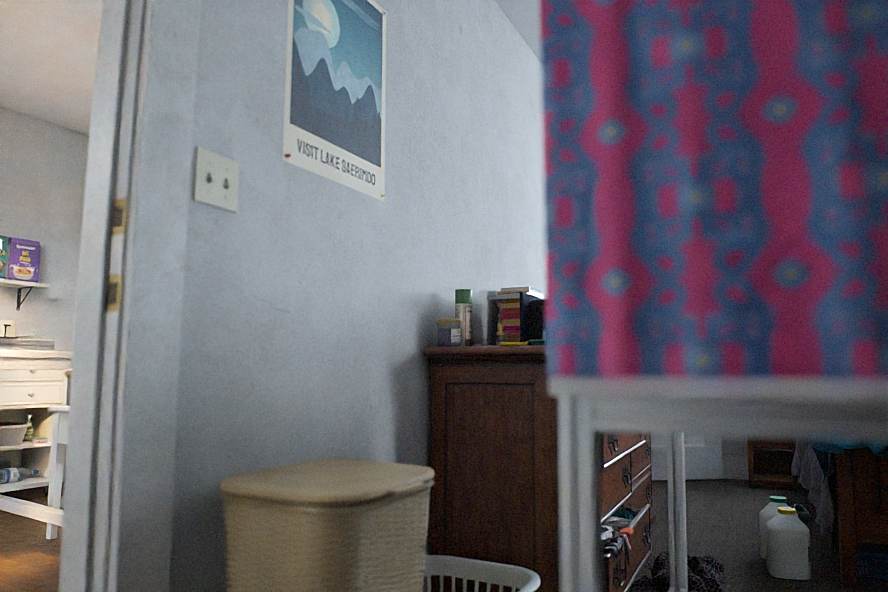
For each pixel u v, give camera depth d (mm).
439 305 2156
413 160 2041
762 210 664
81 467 1056
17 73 3461
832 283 621
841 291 615
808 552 2300
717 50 697
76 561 1038
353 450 1665
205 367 1233
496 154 2711
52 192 4189
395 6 1983
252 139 1382
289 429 1444
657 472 4352
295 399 1468
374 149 1830
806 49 655
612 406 728
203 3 1269
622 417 730
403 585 1183
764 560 2535
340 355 1635
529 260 3034
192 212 1223
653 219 712
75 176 4343
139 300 1082
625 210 721
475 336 2415
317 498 1019
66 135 4293
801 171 649
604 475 2072
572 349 734
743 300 657
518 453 1871
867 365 595
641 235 716
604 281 725
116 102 1123
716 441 4398
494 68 2744
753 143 674
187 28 1202
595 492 733
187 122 1194
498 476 1893
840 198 622
